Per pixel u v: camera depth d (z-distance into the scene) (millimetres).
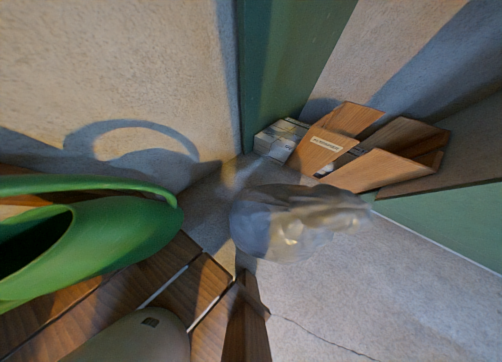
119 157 288
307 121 844
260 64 324
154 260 285
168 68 232
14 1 120
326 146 425
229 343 185
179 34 210
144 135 290
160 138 322
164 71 231
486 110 359
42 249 203
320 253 457
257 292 321
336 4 351
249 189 306
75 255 146
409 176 348
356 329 359
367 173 418
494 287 410
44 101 170
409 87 484
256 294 308
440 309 382
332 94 644
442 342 348
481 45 353
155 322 209
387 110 572
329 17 369
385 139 499
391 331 358
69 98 182
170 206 294
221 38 254
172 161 408
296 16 294
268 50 310
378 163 369
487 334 356
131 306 246
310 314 375
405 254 458
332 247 468
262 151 664
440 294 400
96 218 161
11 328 229
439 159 326
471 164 266
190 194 577
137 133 276
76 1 138
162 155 364
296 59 405
